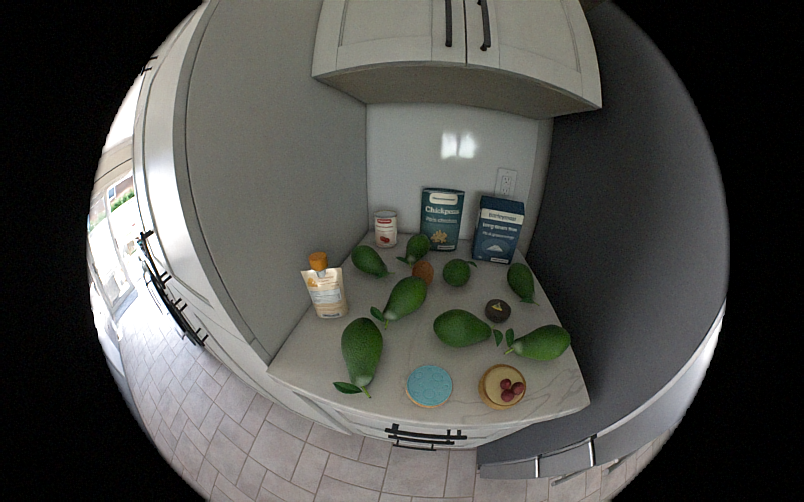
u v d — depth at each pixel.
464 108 0.511
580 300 0.344
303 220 0.362
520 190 0.607
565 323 0.384
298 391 0.239
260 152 0.217
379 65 0.250
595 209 0.311
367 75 0.293
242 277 0.218
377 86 0.369
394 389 0.255
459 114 0.524
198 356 0.806
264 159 0.229
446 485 0.456
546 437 0.262
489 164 0.588
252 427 0.566
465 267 0.449
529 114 0.443
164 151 0.077
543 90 0.240
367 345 0.264
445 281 0.504
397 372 0.283
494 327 0.366
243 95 0.144
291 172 0.300
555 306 0.449
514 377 0.245
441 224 0.596
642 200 0.164
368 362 0.255
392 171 0.655
